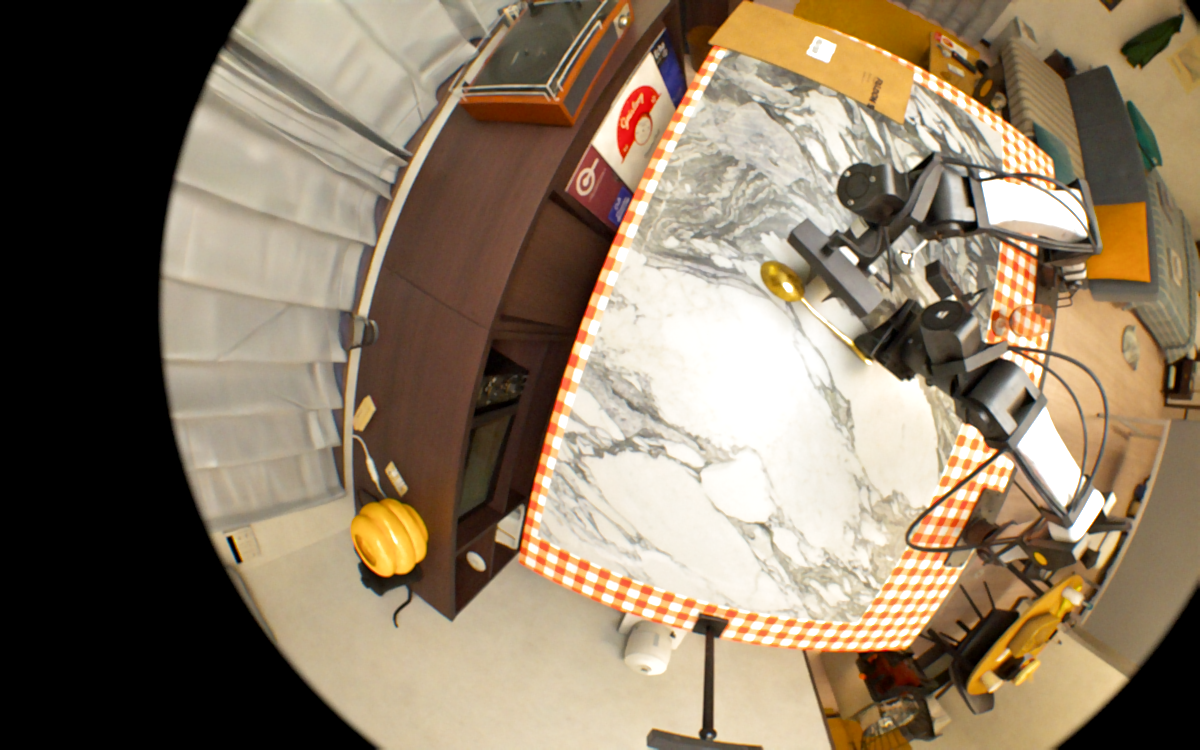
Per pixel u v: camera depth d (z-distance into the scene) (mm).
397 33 366
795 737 409
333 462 479
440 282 564
